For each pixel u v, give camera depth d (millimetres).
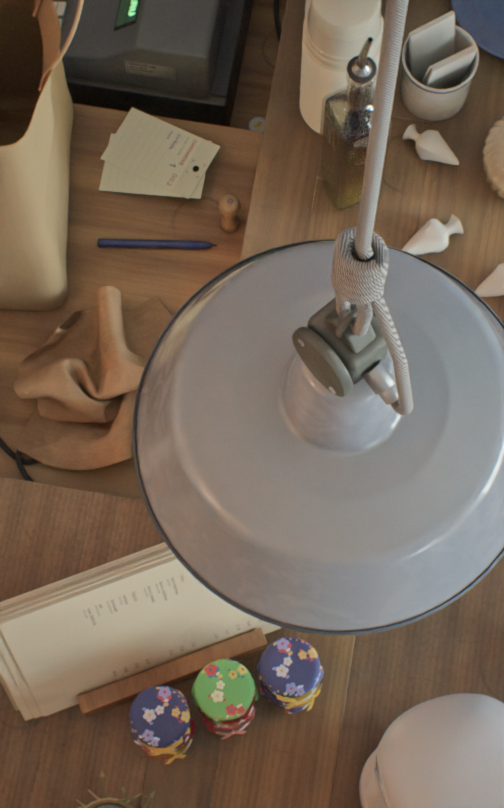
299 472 1211
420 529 1206
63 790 1741
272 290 1258
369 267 971
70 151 2054
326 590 1225
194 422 1231
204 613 1704
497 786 1403
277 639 1787
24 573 1810
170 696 1648
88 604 1617
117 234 2020
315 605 1242
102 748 1754
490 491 1224
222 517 1215
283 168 1951
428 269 1269
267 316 1249
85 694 1739
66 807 1736
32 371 1948
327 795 1738
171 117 2126
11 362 1972
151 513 1292
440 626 1789
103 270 2006
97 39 2035
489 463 1222
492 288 1887
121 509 1831
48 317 1989
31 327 1985
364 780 1693
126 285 2000
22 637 1623
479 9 2005
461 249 1919
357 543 1202
